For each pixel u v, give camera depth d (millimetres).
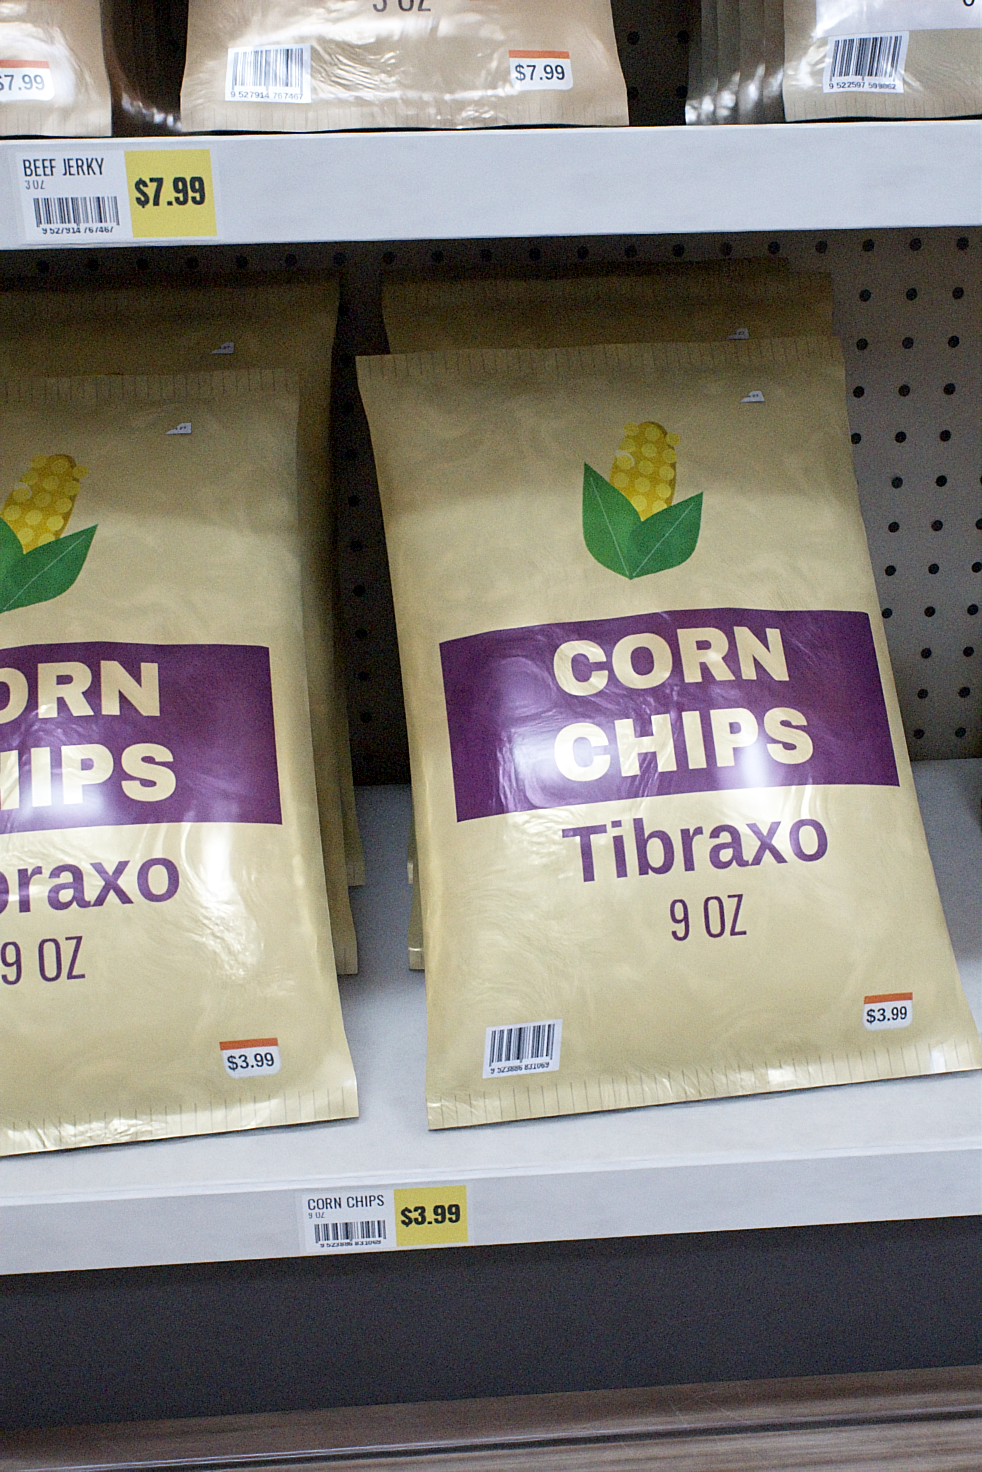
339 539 812
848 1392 584
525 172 447
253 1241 516
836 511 600
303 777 568
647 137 446
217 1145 531
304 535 650
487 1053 535
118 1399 573
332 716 652
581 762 544
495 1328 572
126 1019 521
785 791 548
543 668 553
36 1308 555
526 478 584
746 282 697
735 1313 577
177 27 716
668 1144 526
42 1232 509
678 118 746
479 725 551
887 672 586
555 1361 580
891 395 803
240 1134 537
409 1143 530
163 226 446
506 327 676
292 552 604
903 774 574
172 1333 563
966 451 817
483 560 571
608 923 533
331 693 654
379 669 840
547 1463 555
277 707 567
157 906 526
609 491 581
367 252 759
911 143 451
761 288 696
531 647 556
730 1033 545
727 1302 575
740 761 546
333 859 639
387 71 489
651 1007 533
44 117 484
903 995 553
